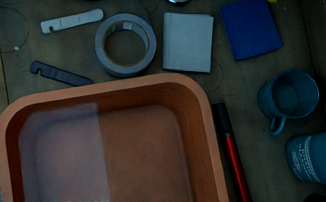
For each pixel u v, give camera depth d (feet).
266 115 2.706
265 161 2.695
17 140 2.236
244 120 2.712
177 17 2.672
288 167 2.706
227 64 2.745
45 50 2.633
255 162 2.687
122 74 2.555
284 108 2.739
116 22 2.549
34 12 2.654
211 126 2.190
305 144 2.427
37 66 2.590
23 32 2.632
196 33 2.673
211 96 2.709
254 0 2.738
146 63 2.539
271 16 2.739
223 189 2.158
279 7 2.828
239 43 2.694
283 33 2.809
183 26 2.669
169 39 2.653
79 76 2.611
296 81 2.664
